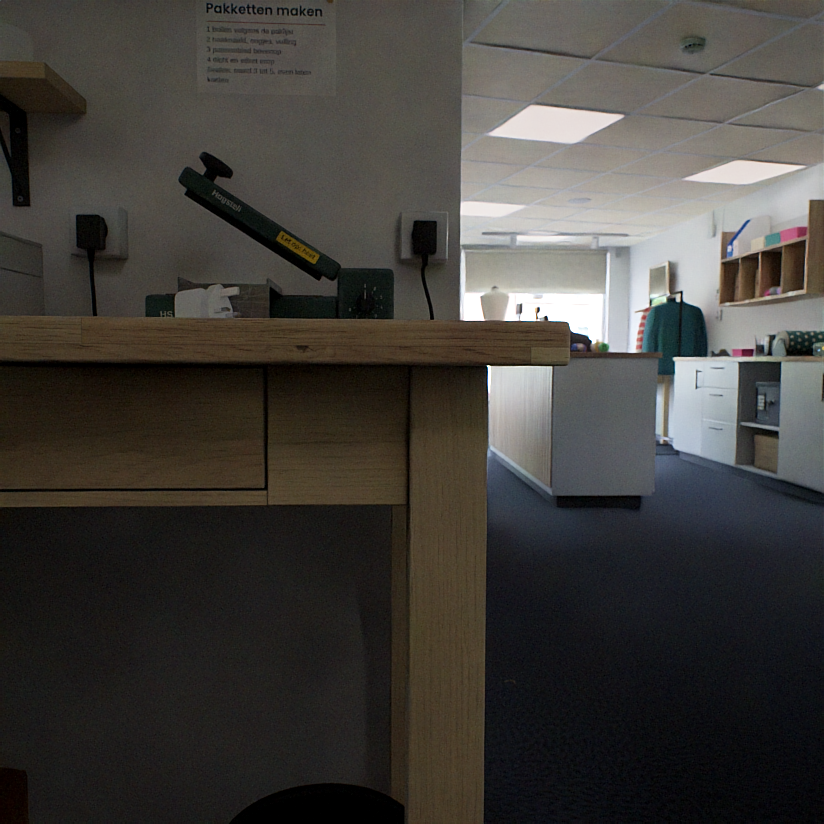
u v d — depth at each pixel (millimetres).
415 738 611
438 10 1204
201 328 533
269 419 601
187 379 595
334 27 1198
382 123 1212
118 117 1193
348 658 1266
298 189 1213
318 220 1217
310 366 600
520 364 546
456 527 601
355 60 1204
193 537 1241
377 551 1256
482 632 608
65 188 1197
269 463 603
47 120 1189
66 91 1112
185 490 604
